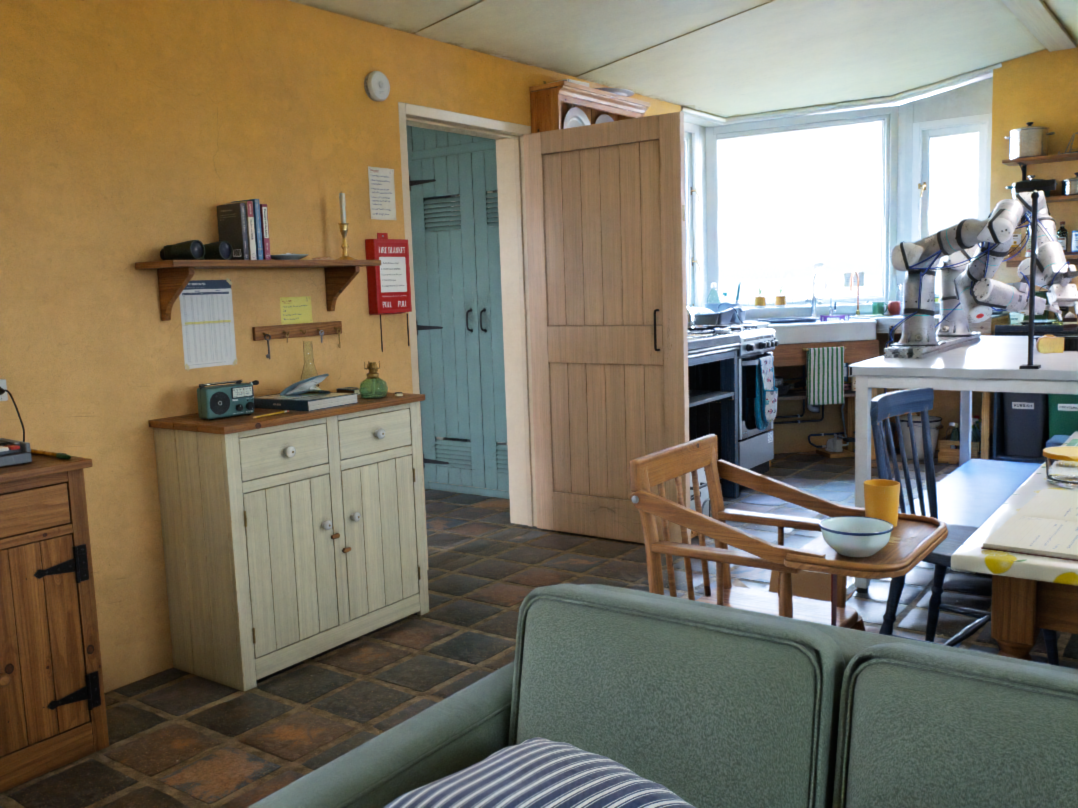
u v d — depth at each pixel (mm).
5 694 2488
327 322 3758
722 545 2146
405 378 4149
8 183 2787
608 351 4588
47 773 2589
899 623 3470
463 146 5580
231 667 3092
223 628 3092
